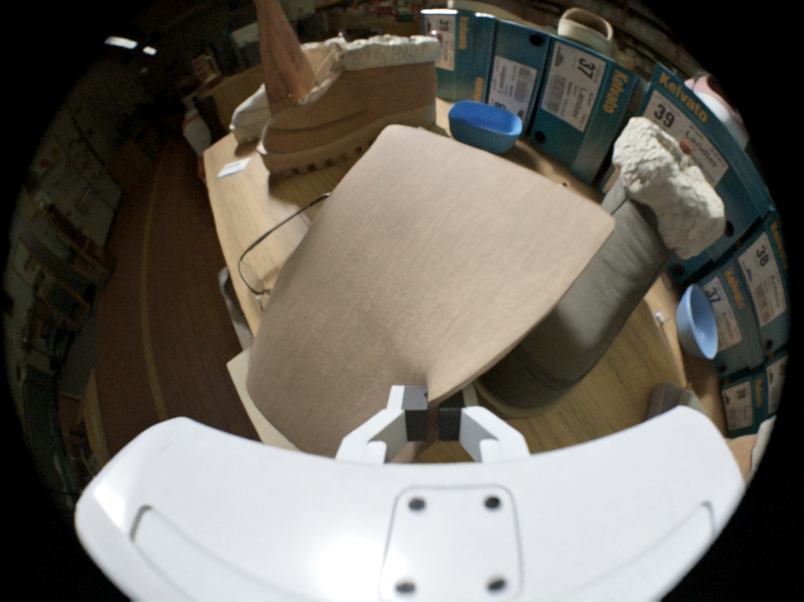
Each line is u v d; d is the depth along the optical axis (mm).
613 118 149
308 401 134
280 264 225
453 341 91
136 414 880
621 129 167
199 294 1167
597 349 108
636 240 92
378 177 135
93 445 574
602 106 149
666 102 65
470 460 154
